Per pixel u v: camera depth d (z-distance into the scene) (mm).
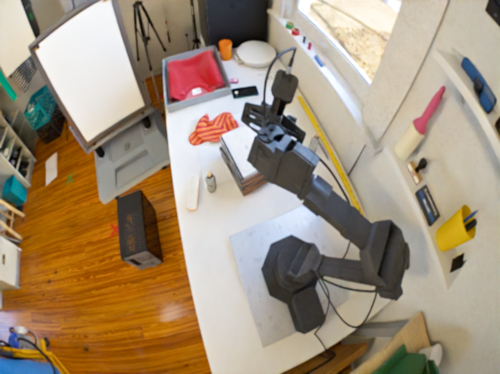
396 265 278
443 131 374
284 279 595
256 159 357
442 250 361
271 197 822
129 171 1632
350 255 711
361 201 827
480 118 185
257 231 748
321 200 322
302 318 564
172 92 1037
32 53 694
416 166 461
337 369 685
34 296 1151
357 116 701
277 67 1207
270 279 664
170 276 1384
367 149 727
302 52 919
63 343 1031
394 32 478
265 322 608
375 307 614
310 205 331
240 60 1200
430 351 355
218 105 1048
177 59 1221
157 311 1266
